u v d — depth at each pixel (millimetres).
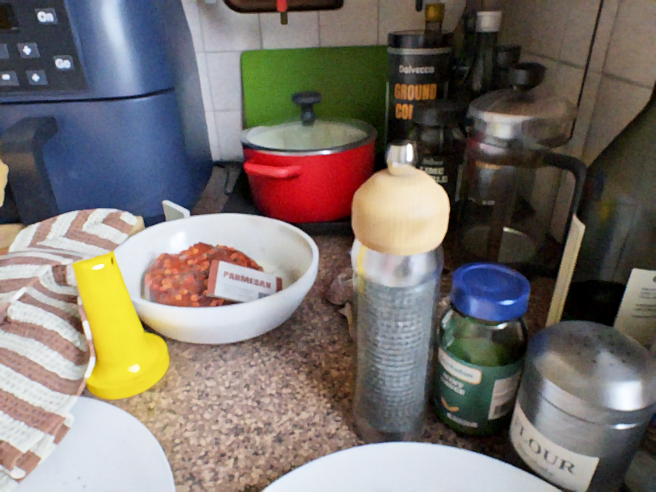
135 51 525
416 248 245
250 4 680
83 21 495
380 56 786
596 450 243
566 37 535
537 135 419
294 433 335
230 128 856
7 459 286
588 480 255
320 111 814
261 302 388
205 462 316
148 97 545
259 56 786
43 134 511
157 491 276
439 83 646
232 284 445
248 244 547
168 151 585
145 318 404
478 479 270
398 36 624
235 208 654
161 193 596
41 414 314
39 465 308
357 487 271
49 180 519
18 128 503
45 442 310
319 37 783
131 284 479
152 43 539
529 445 271
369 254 256
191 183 642
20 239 493
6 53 495
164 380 386
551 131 420
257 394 369
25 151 490
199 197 695
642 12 406
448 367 309
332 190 607
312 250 466
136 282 489
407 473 276
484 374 294
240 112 842
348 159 595
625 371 235
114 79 523
